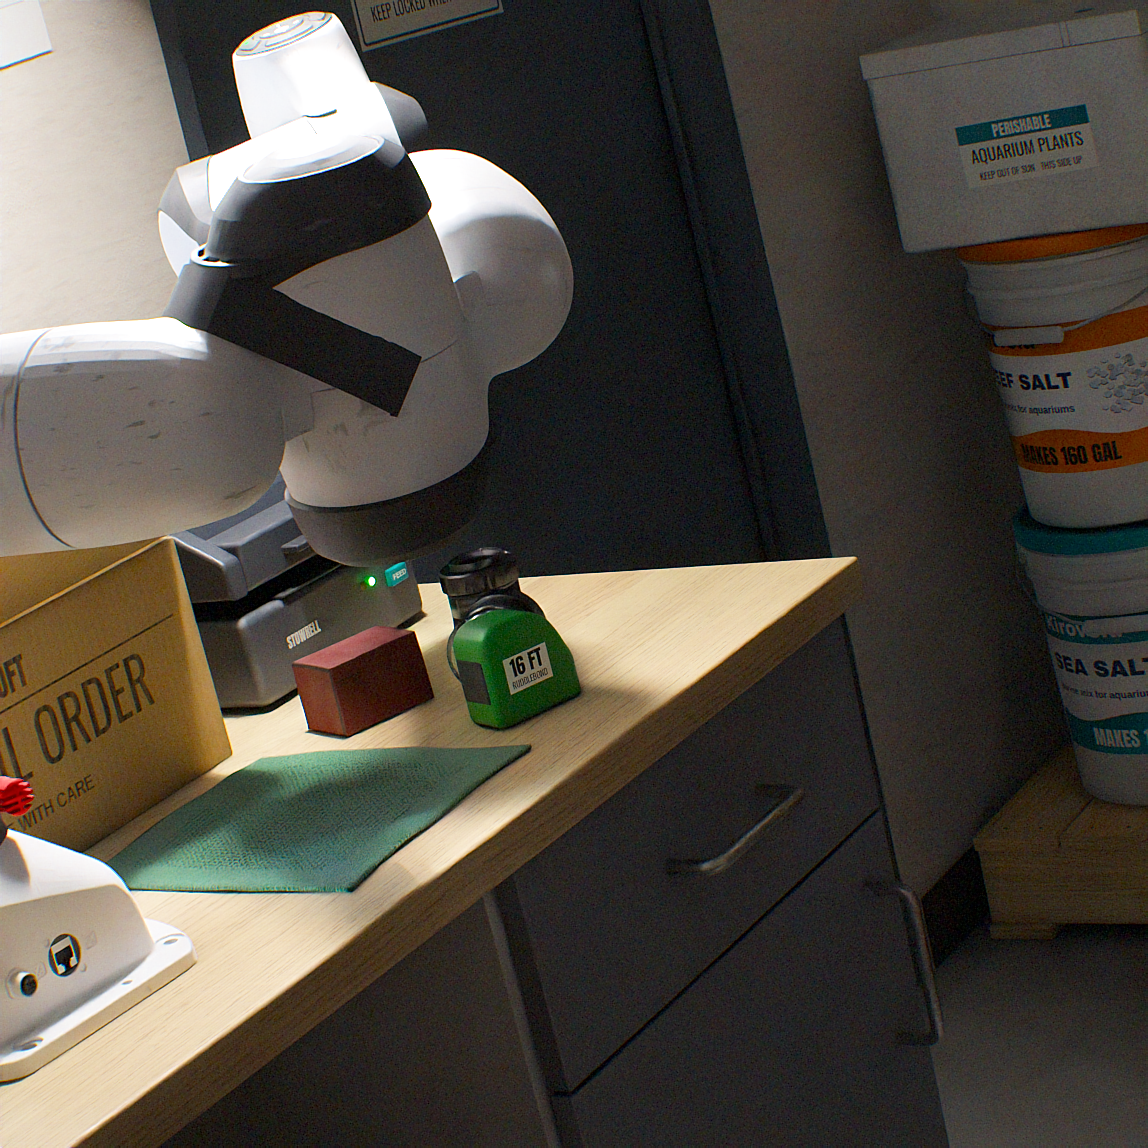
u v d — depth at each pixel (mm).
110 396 1260
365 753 1803
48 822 1718
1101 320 3207
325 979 1469
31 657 1717
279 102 1732
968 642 3551
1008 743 3636
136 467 1260
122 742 1784
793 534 3245
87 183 2240
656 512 3072
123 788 1782
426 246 1312
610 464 3000
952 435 3548
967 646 3548
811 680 1981
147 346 1271
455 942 1693
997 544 3642
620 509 3012
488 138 2846
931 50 3182
